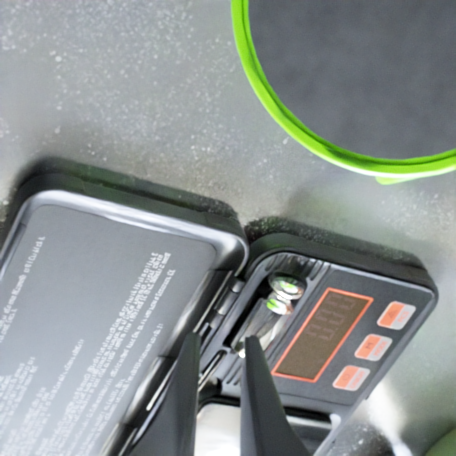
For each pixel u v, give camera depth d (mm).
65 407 421
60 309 388
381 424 482
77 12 318
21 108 334
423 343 454
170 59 337
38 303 384
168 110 348
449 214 410
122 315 398
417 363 461
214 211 380
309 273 397
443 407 486
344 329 422
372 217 401
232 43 339
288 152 372
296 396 439
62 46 324
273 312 395
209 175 369
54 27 320
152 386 422
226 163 368
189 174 367
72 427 429
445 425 495
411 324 430
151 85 341
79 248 373
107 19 322
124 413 432
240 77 347
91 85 335
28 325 389
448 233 417
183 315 406
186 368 214
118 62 333
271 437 197
